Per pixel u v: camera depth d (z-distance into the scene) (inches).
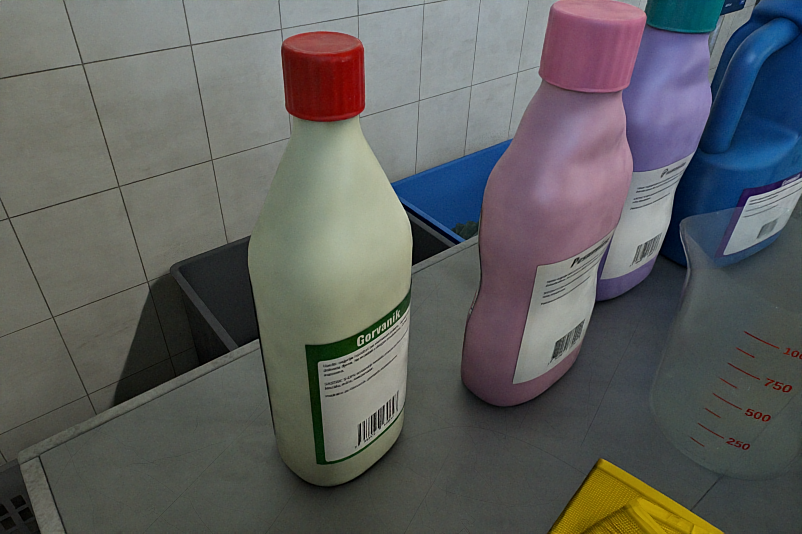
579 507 14.27
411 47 58.54
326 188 10.23
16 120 39.89
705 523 13.98
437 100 64.51
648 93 16.33
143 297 53.09
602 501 14.39
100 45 40.89
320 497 14.39
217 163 51.18
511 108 73.48
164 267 52.94
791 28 18.23
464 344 16.62
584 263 14.53
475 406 16.78
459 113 67.82
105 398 55.90
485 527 13.90
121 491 14.38
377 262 11.20
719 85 21.16
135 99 44.16
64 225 45.42
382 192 11.10
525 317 14.76
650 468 15.31
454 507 14.28
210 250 53.30
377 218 11.05
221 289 55.50
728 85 18.73
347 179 10.33
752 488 14.92
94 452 15.23
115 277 50.34
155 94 44.92
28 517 54.96
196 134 48.62
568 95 12.26
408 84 60.69
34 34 38.15
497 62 67.66
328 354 11.63
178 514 13.94
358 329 11.69
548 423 16.37
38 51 38.74
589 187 12.91
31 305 46.88
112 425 15.91
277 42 49.17
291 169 10.36
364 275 11.05
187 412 16.33
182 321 57.21
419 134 65.34
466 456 15.44
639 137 16.64
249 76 49.08
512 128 75.64
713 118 19.45
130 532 13.56
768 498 14.71
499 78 69.25
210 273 53.77
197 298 47.97
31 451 15.20
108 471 14.80
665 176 18.06
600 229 14.08
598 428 16.28
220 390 16.98
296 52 9.18
